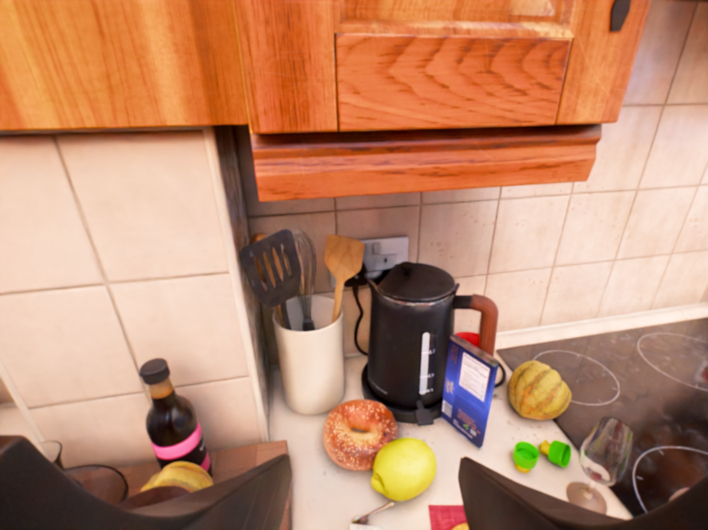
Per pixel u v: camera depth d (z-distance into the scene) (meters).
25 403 0.455
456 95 0.288
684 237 0.850
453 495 0.524
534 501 0.085
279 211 0.624
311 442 0.601
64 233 0.381
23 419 0.643
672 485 0.530
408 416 0.625
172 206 0.392
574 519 0.071
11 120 0.314
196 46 0.320
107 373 0.460
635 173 0.745
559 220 0.756
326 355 0.599
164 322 0.448
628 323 0.894
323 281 0.700
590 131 0.346
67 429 0.483
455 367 0.574
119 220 0.387
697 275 0.915
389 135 0.309
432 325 0.570
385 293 0.571
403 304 0.559
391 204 0.662
